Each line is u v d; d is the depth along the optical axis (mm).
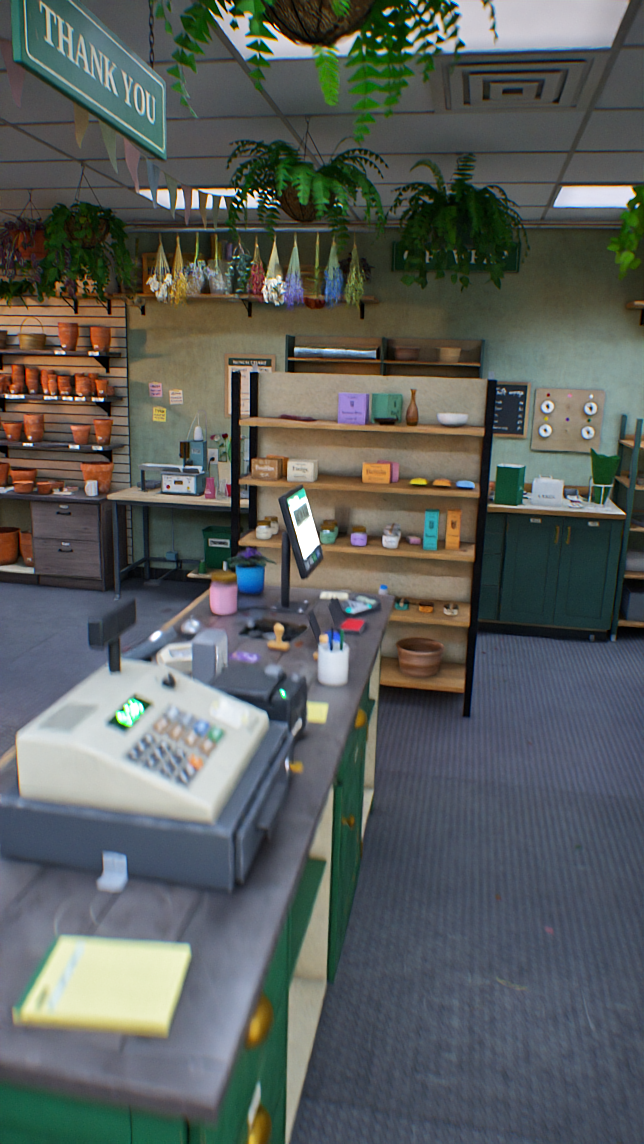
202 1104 902
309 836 1429
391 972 2351
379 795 3343
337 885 2090
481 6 2174
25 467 6579
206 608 2758
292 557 4491
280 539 4198
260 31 1230
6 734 3781
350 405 3972
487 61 2571
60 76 1518
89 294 5840
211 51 2571
